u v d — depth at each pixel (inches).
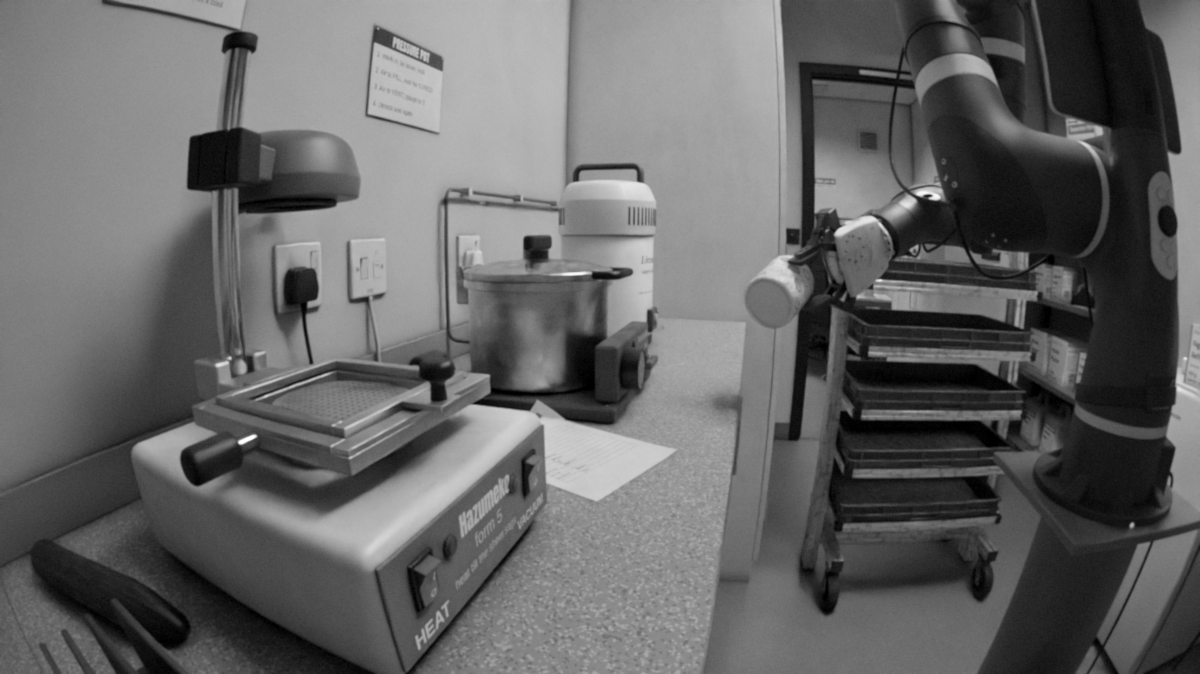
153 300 15.49
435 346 37.09
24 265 8.88
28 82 7.08
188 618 9.07
